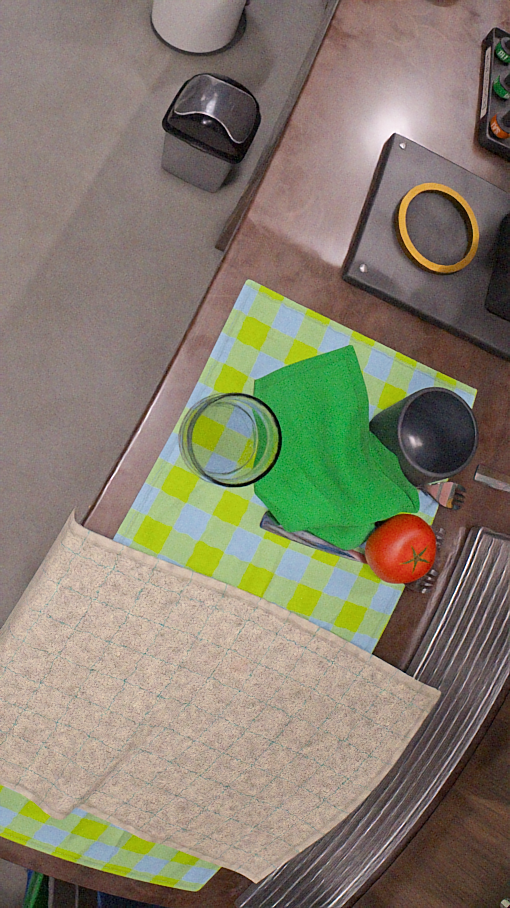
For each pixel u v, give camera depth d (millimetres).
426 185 579
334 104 651
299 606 402
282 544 430
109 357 1460
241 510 445
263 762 320
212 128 1384
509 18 746
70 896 321
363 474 437
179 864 254
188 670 367
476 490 451
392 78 675
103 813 288
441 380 504
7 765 311
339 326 529
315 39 1645
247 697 356
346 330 527
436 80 679
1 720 335
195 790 305
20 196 1659
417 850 225
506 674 338
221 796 300
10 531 1230
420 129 643
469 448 390
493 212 578
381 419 440
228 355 512
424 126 645
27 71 1863
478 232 555
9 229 1610
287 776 310
